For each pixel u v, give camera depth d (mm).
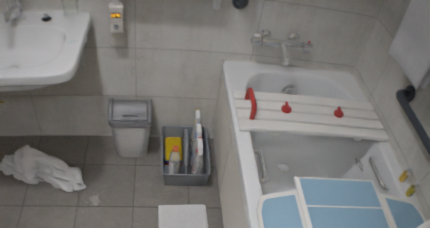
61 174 1924
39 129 2163
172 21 1658
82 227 1864
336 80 1859
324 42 1770
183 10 1614
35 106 2017
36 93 1944
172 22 1663
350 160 1834
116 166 2110
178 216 1926
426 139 1268
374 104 1731
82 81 1907
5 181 1979
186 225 1900
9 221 1840
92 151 2159
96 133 2227
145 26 1672
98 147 2181
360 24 1679
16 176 1963
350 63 1875
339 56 1839
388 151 1584
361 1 1576
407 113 1365
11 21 1485
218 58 1841
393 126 1585
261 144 2089
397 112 1549
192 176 1999
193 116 2162
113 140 2224
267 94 1667
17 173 1955
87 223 1880
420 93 1383
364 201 1363
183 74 1914
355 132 1585
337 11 1625
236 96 1634
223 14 1639
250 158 1460
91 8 1573
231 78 1757
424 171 1385
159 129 2233
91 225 1876
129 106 1898
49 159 1890
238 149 1486
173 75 1916
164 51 1793
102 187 2017
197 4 1592
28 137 2181
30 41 1522
